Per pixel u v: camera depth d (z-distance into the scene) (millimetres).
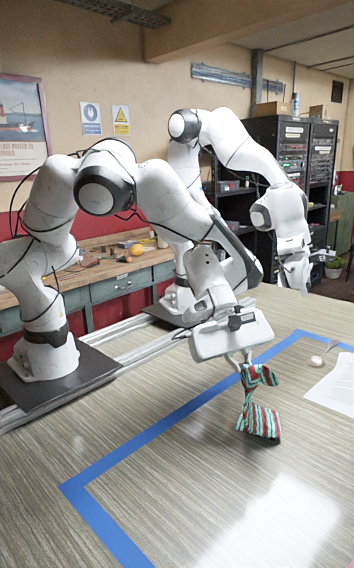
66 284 1813
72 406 962
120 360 1099
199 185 1287
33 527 643
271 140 3009
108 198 700
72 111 2324
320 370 1072
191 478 727
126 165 745
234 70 3319
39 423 903
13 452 814
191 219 797
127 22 2469
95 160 715
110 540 614
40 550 605
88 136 2438
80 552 598
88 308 1996
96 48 2351
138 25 2532
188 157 1248
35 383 989
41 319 960
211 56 3081
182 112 1131
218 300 820
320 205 3915
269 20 1961
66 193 769
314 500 669
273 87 3759
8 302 1624
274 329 1341
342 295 3875
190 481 720
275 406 927
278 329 1340
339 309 1487
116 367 1051
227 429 855
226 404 943
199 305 812
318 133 3464
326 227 4049
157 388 1023
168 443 821
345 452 773
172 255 2305
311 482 706
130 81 2578
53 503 686
